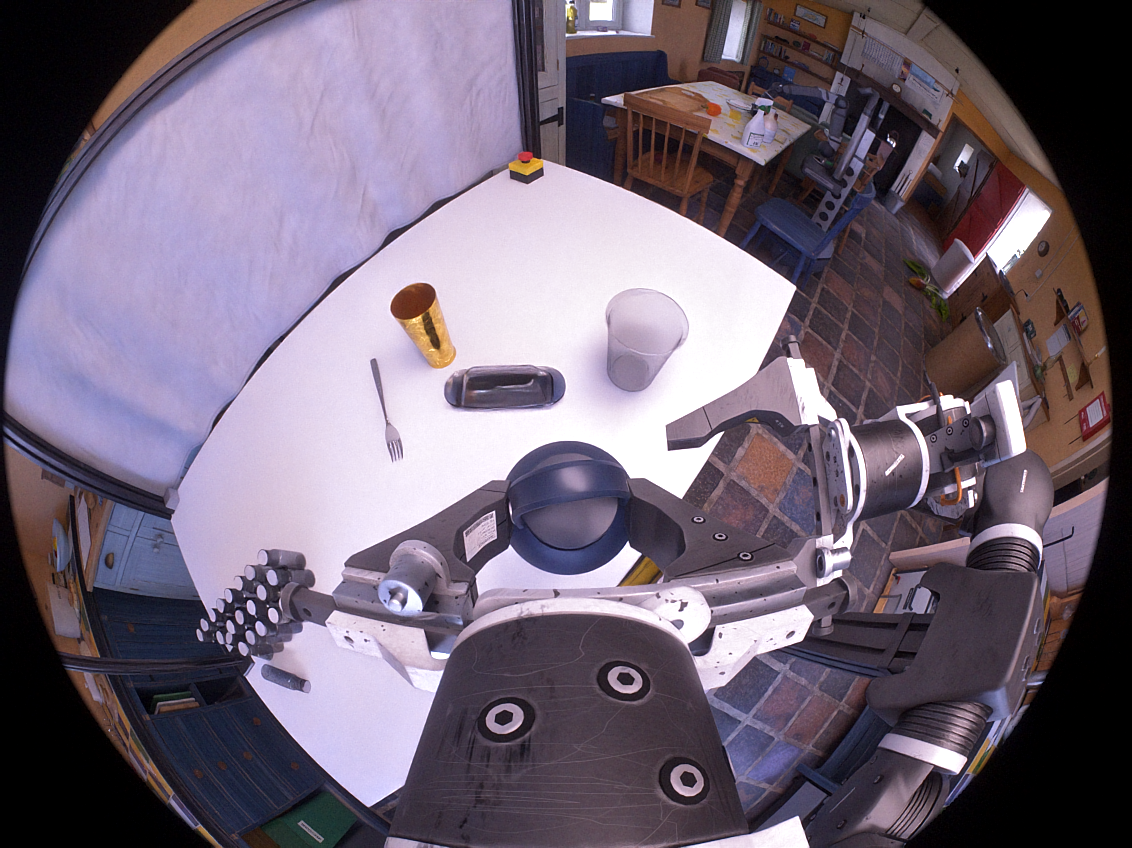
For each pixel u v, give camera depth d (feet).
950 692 0.198
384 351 2.057
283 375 2.018
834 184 3.808
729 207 4.578
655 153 4.665
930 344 5.319
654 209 2.581
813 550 0.463
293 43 0.678
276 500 1.683
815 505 0.525
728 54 7.326
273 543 1.579
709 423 0.590
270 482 1.725
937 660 0.314
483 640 0.179
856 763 1.802
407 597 0.235
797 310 5.417
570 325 2.099
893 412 0.484
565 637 0.166
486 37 1.555
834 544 0.470
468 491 1.730
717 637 0.230
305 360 2.057
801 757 2.483
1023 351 2.234
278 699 1.167
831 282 5.797
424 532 0.374
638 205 2.598
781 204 4.522
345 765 1.036
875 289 5.870
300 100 1.055
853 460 0.455
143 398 1.164
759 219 4.372
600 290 2.207
